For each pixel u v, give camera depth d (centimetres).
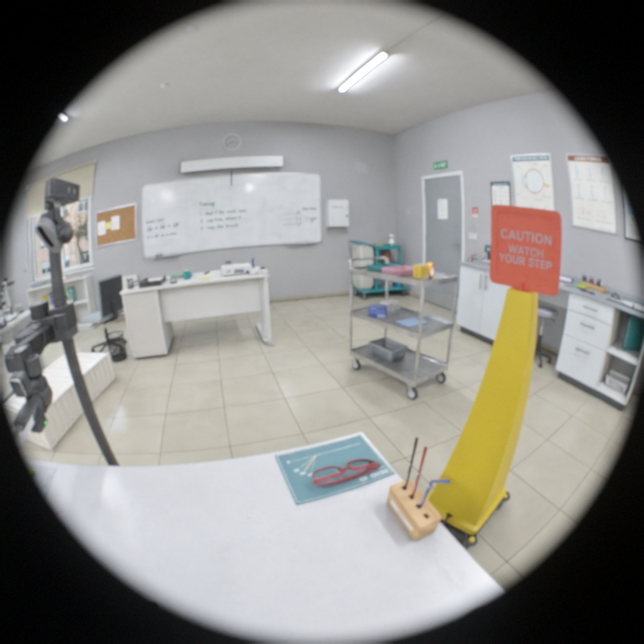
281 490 48.3
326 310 455.1
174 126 367.7
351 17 142.8
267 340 328.9
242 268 308.0
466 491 90.2
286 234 487.2
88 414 71.4
